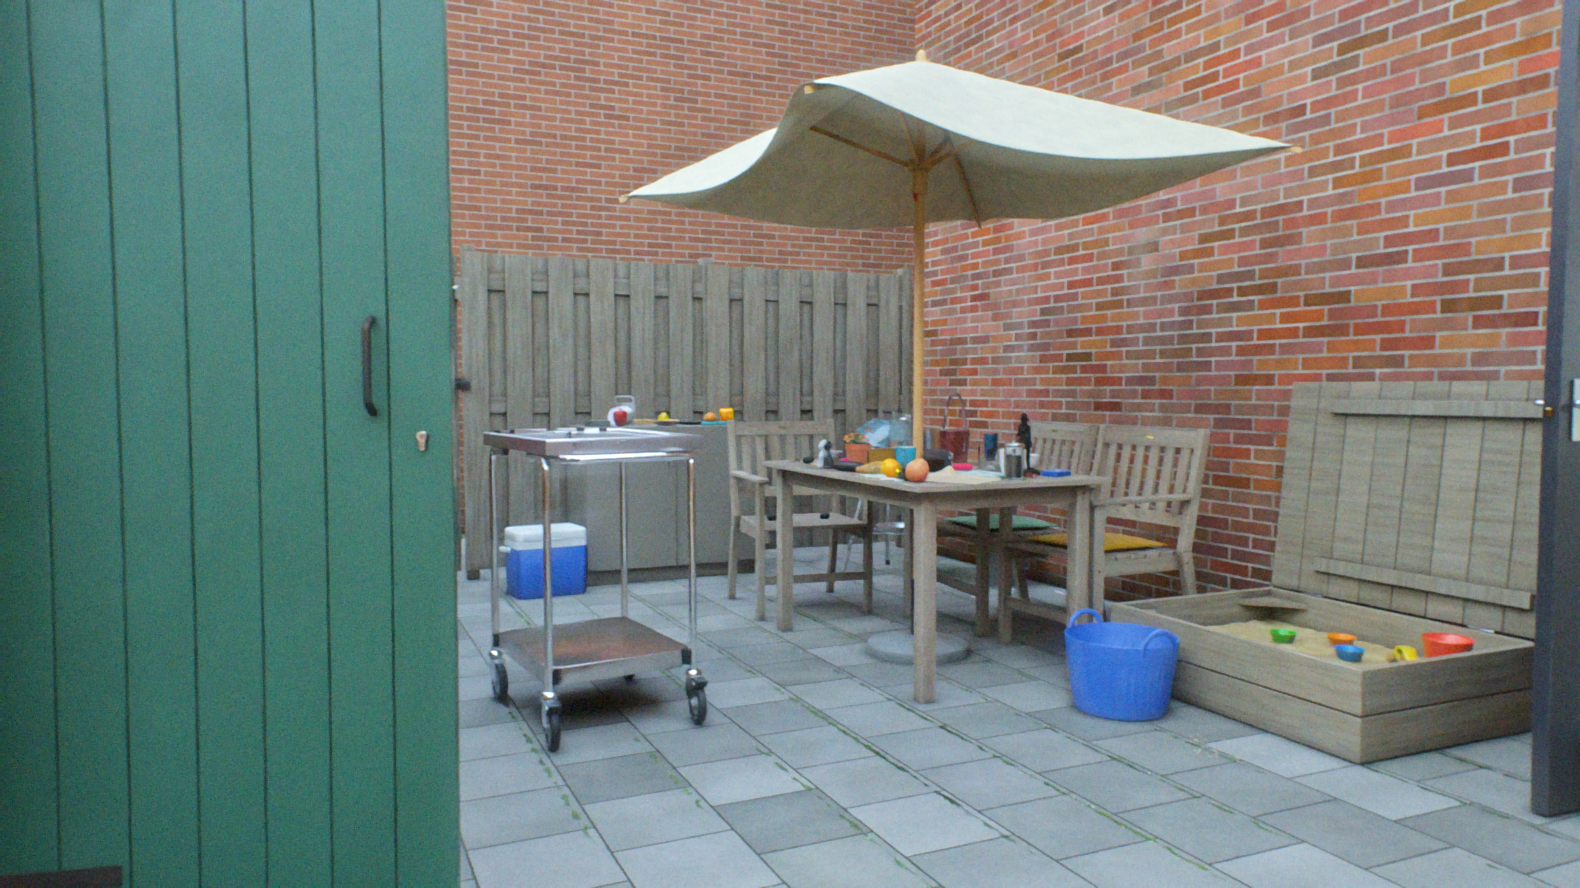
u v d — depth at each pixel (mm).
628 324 6152
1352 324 4027
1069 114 3799
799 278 6555
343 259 1795
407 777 1858
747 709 3483
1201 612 4035
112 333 1739
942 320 6584
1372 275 3950
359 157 1792
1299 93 4221
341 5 1775
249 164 1764
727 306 6367
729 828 2549
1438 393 3676
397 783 1855
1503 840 2514
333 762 1835
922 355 4157
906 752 3076
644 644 3423
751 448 5962
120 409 1747
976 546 4506
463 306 5737
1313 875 2322
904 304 6891
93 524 1748
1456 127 3663
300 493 1802
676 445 3254
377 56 1789
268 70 1760
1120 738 3205
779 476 4570
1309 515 4086
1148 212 4971
